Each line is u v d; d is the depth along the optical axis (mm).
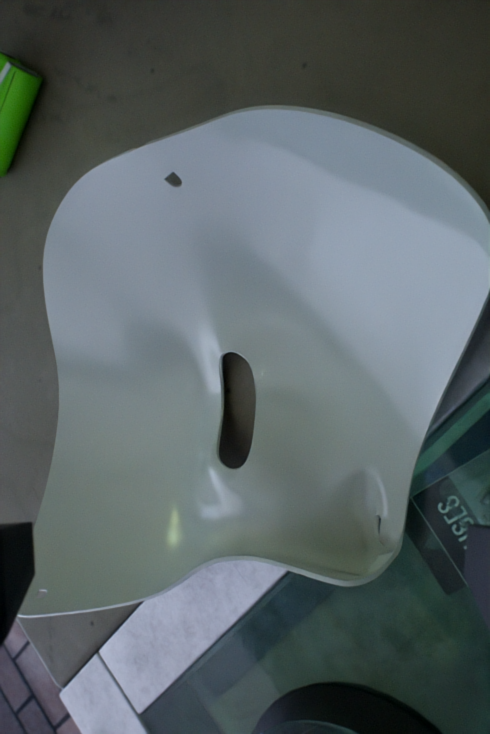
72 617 278
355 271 191
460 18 181
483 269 160
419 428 188
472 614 1109
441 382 180
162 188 201
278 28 210
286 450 205
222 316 220
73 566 230
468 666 1118
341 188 178
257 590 228
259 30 214
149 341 234
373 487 199
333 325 204
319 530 205
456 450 608
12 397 289
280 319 213
